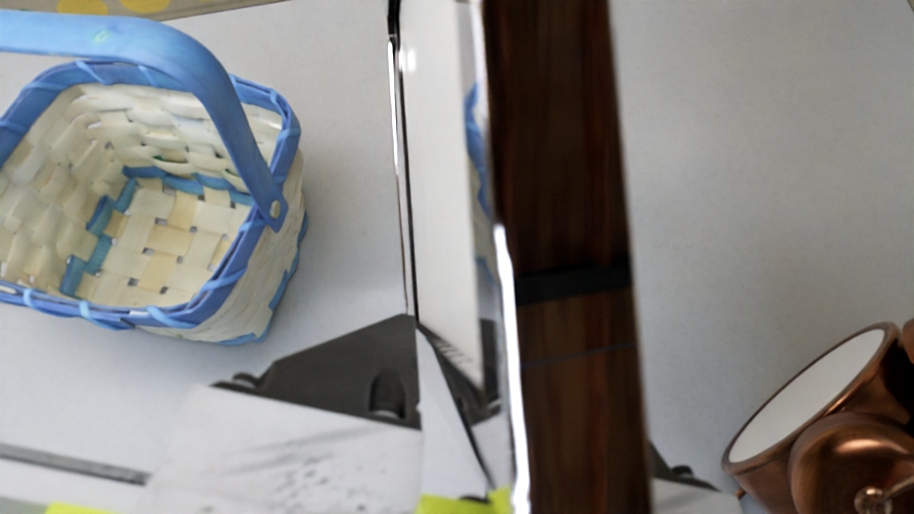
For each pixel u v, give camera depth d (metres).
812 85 0.485
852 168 0.457
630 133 0.475
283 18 0.528
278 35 0.522
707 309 0.422
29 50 0.233
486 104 0.067
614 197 0.068
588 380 0.067
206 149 0.418
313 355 0.138
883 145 0.464
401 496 0.104
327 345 0.145
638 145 0.471
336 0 0.534
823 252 0.434
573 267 0.067
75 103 0.403
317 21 0.526
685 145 0.469
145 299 0.430
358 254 0.446
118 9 0.514
